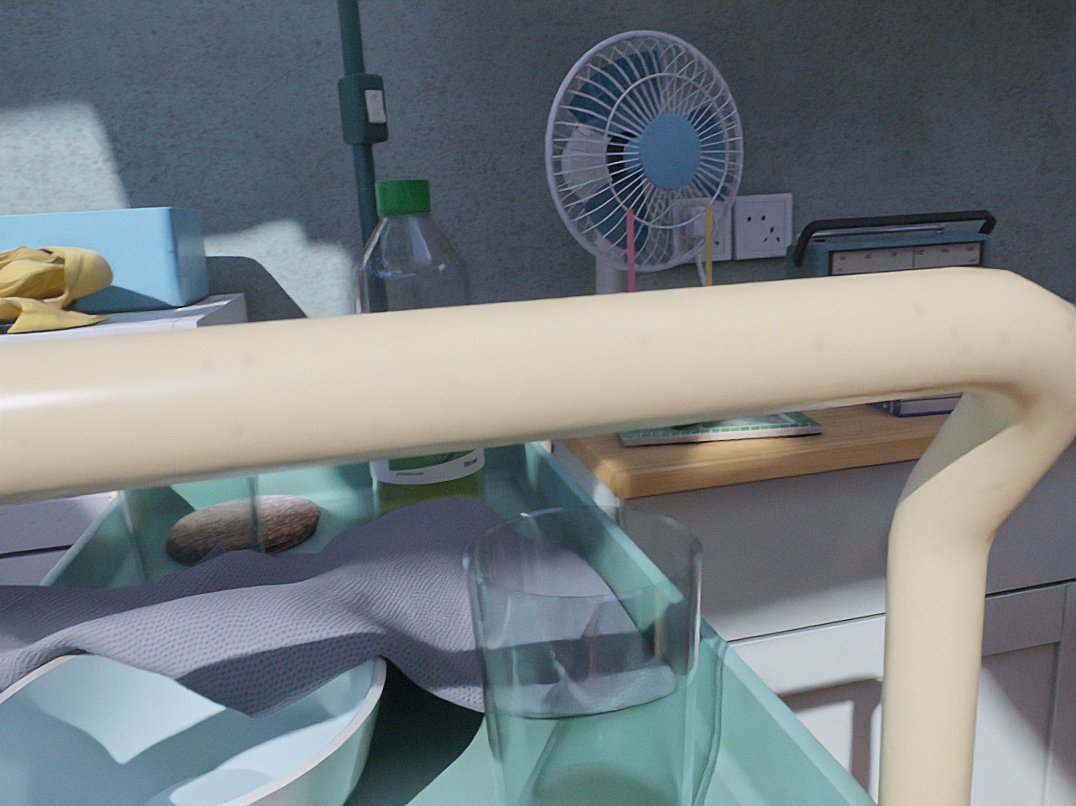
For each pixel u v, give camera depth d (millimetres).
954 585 177
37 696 264
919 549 178
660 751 288
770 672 707
